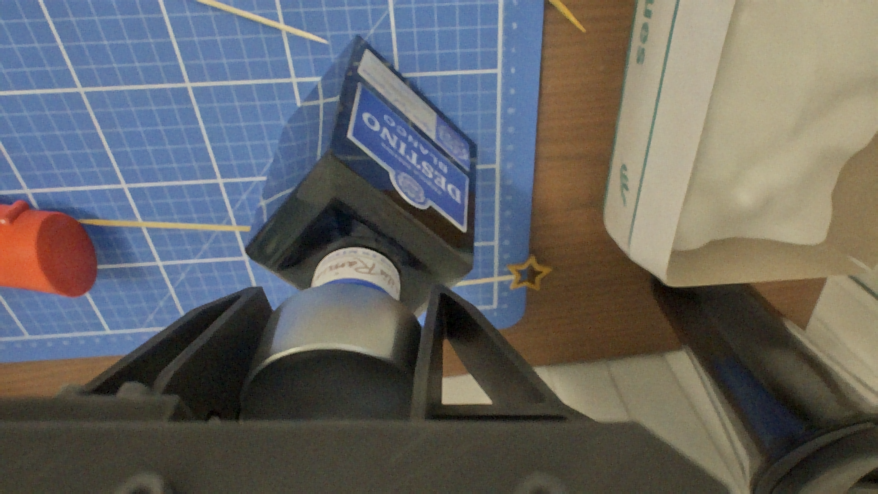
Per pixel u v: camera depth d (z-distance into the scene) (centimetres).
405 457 5.0
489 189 27.7
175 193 26.5
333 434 5.2
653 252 23.6
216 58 22.9
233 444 5.2
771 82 22.0
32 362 32.9
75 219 26.9
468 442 5.1
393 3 22.1
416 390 8.1
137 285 29.6
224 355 10.3
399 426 5.3
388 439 5.2
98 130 24.3
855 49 21.5
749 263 25.1
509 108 25.1
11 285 24.2
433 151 19.8
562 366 38.3
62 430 5.3
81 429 5.4
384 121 17.9
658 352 36.7
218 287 30.1
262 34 22.4
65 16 21.5
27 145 24.5
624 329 35.0
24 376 33.5
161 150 25.1
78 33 21.9
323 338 9.7
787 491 18.9
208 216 27.4
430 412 8.8
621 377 36.9
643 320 34.7
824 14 21.1
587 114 26.0
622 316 34.3
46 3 21.2
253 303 11.7
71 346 31.9
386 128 17.6
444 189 18.2
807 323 36.0
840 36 21.3
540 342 35.2
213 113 24.2
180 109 24.0
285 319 10.6
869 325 38.9
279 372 9.8
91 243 27.5
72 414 5.9
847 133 23.9
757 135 23.7
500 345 10.0
